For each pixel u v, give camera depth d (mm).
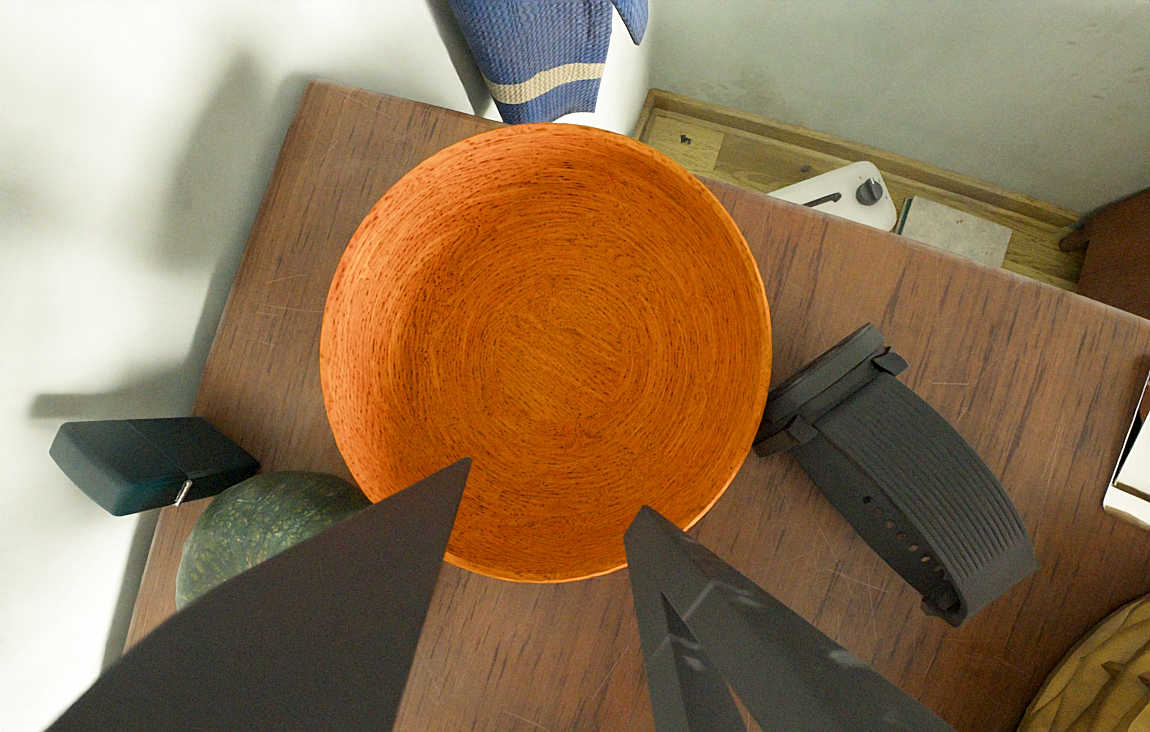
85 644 197
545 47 297
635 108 934
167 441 171
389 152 194
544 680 176
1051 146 746
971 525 98
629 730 171
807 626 73
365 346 149
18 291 140
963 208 955
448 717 180
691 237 139
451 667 181
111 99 147
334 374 138
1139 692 118
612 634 173
